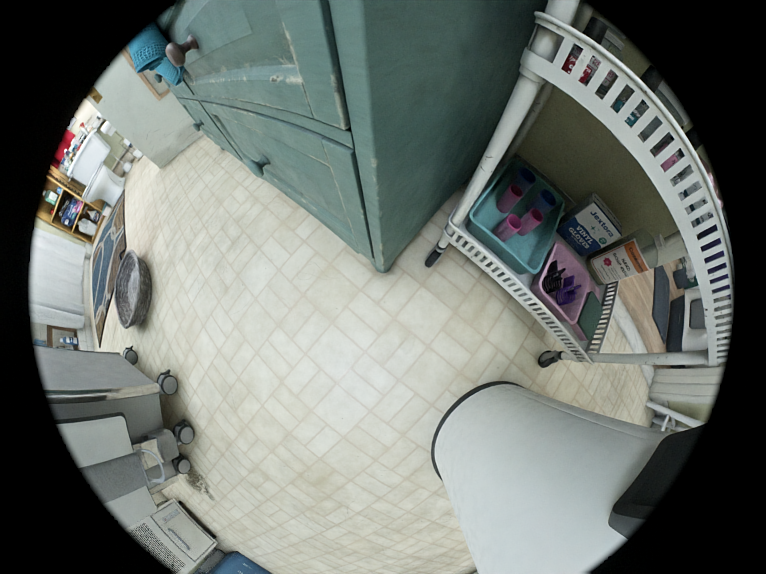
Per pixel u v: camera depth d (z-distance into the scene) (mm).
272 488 373
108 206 695
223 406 430
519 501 108
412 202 248
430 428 414
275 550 285
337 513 356
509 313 463
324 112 101
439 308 473
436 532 324
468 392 424
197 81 130
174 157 704
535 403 259
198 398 433
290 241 521
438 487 372
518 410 261
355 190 177
